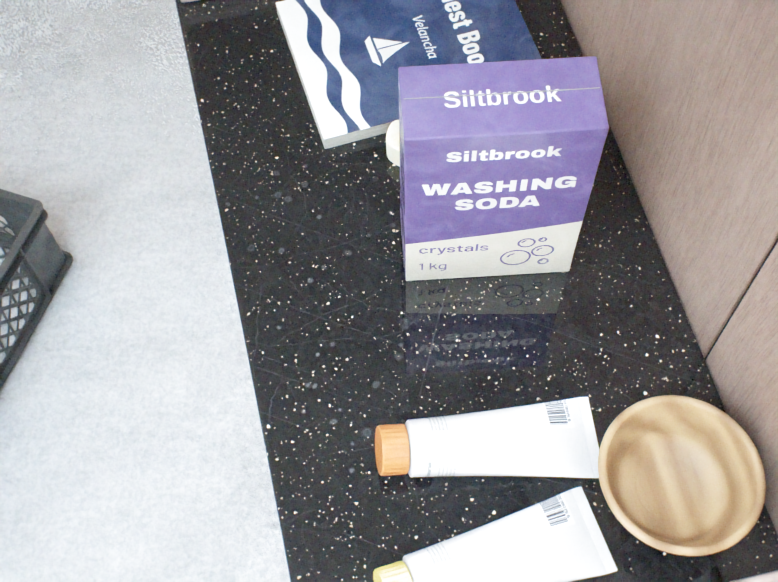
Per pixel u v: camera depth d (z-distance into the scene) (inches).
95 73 77.59
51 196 72.98
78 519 63.18
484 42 37.39
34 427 65.68
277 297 33.54
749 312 29.02
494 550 29.03
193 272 70.45
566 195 30.01
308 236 34.53
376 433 30.58
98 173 73.83
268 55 37.78
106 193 73.12
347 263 34.10
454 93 27.83
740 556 30.03
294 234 34.56
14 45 78.51
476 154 27.94
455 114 27.54
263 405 31.94
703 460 30.73
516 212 30.58
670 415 30.44
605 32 35.32
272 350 32.73
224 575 61.73
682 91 30.24
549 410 31.52
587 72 28.14
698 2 28.11
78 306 69.32
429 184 29.04
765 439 29.86
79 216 72.30
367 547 30.06
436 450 29.86
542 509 30.19
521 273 33.86
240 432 65.53
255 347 32.78
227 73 37.42
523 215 30.76
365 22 37.76
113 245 71.33
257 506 63.50
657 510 30.24
